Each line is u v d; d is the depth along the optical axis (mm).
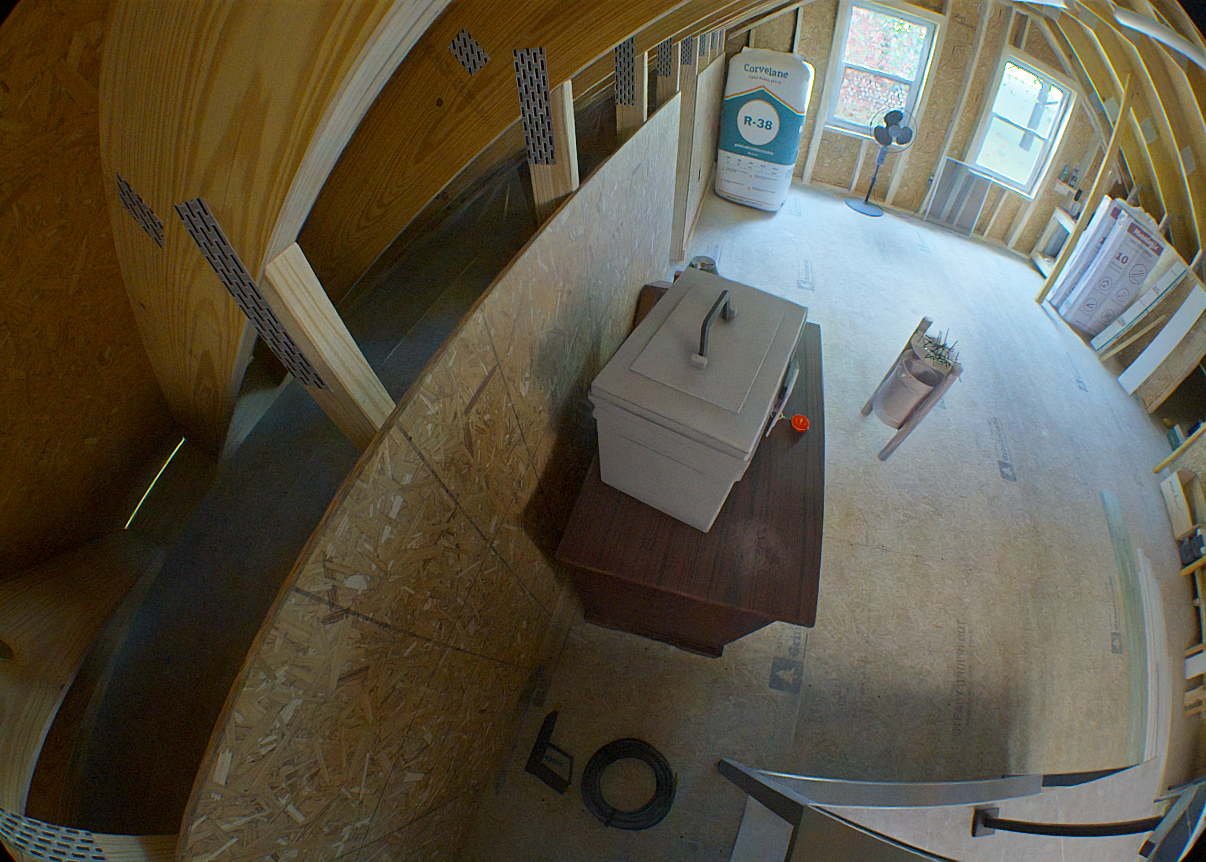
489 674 901
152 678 1164
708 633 1041
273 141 150
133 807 742
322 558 351
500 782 1075
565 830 998
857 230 3046
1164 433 1644
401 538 477
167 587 1443
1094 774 467
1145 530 1277
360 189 852
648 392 566
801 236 2941
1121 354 2107
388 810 515
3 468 221
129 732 973
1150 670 818
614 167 896
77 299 266
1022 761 871
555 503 1125
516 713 1230
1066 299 2356
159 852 152
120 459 782
